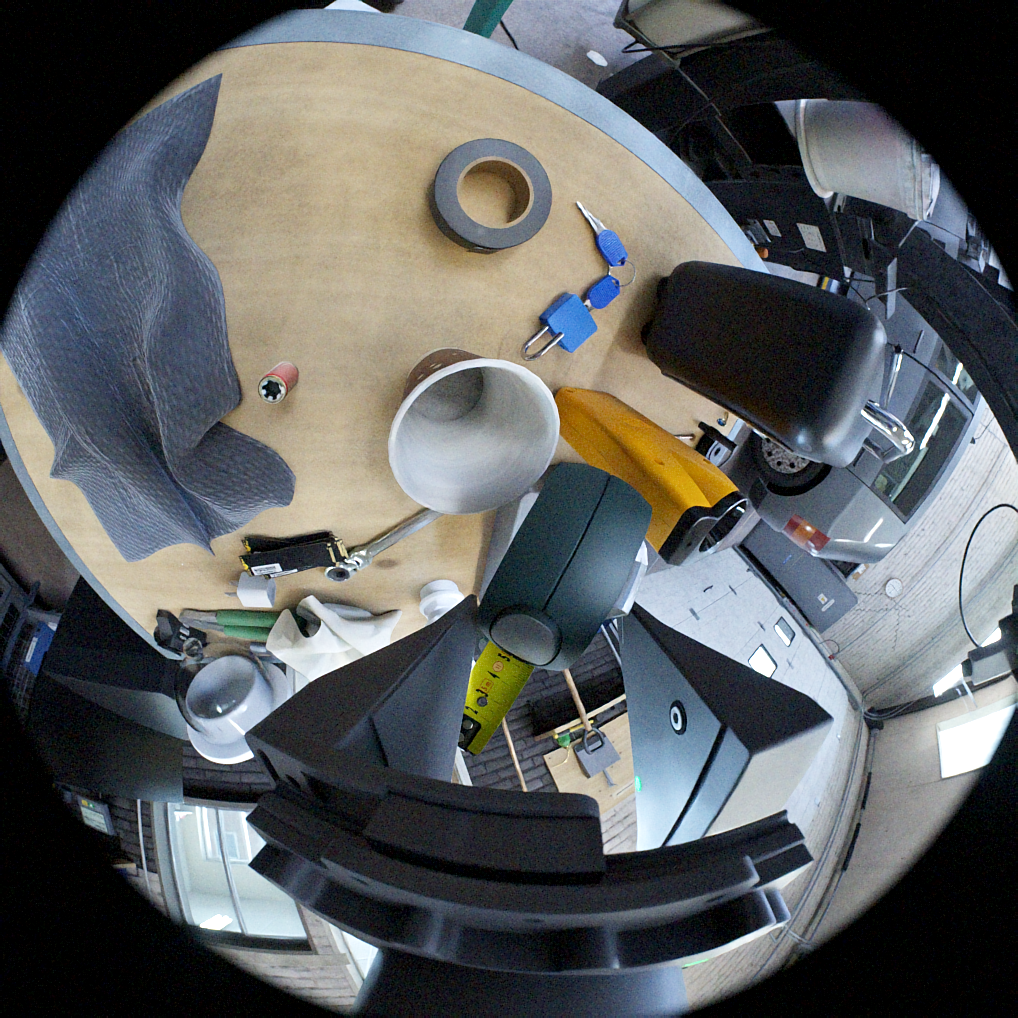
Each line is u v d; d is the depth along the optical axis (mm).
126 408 69
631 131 77
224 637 225
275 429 136
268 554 173
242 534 166
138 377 70
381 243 99
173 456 84
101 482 78
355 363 135
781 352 91
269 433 136
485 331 151
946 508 1130
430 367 105
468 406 176
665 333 151
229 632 205
